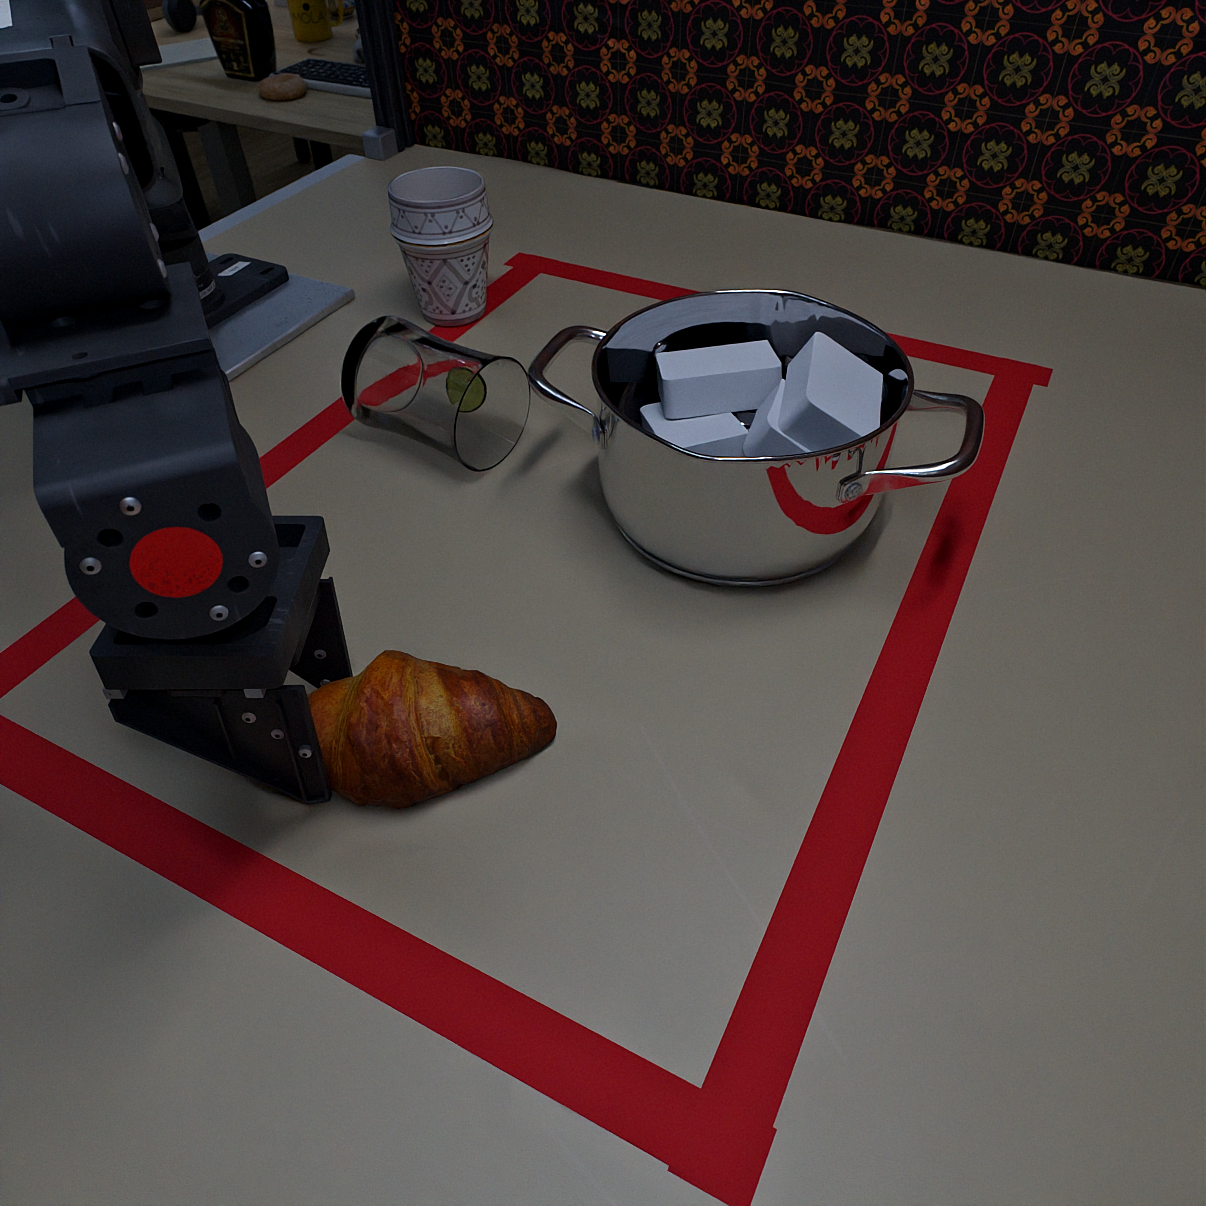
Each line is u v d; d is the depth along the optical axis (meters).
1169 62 0.733
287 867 0.427
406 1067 0.365
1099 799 0.448
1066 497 0.613
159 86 1.746
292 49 1.915
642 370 0.614
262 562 0.294
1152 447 0.652
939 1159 0.340
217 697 0.396
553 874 0.423
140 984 0.389
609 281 0.843
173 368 0.304
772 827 0.439
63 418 0.286
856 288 0.828
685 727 0.482
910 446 0.656
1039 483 0.624
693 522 0.514
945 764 0.463
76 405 0.292
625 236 0.913
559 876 0.422
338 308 0.812
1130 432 0.665
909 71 0.821
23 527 0.605
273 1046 0.371
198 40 1.950
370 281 0.850
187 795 0.456
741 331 0.620
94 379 0.296
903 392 0.535
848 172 0.896
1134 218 0.812
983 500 0.612
